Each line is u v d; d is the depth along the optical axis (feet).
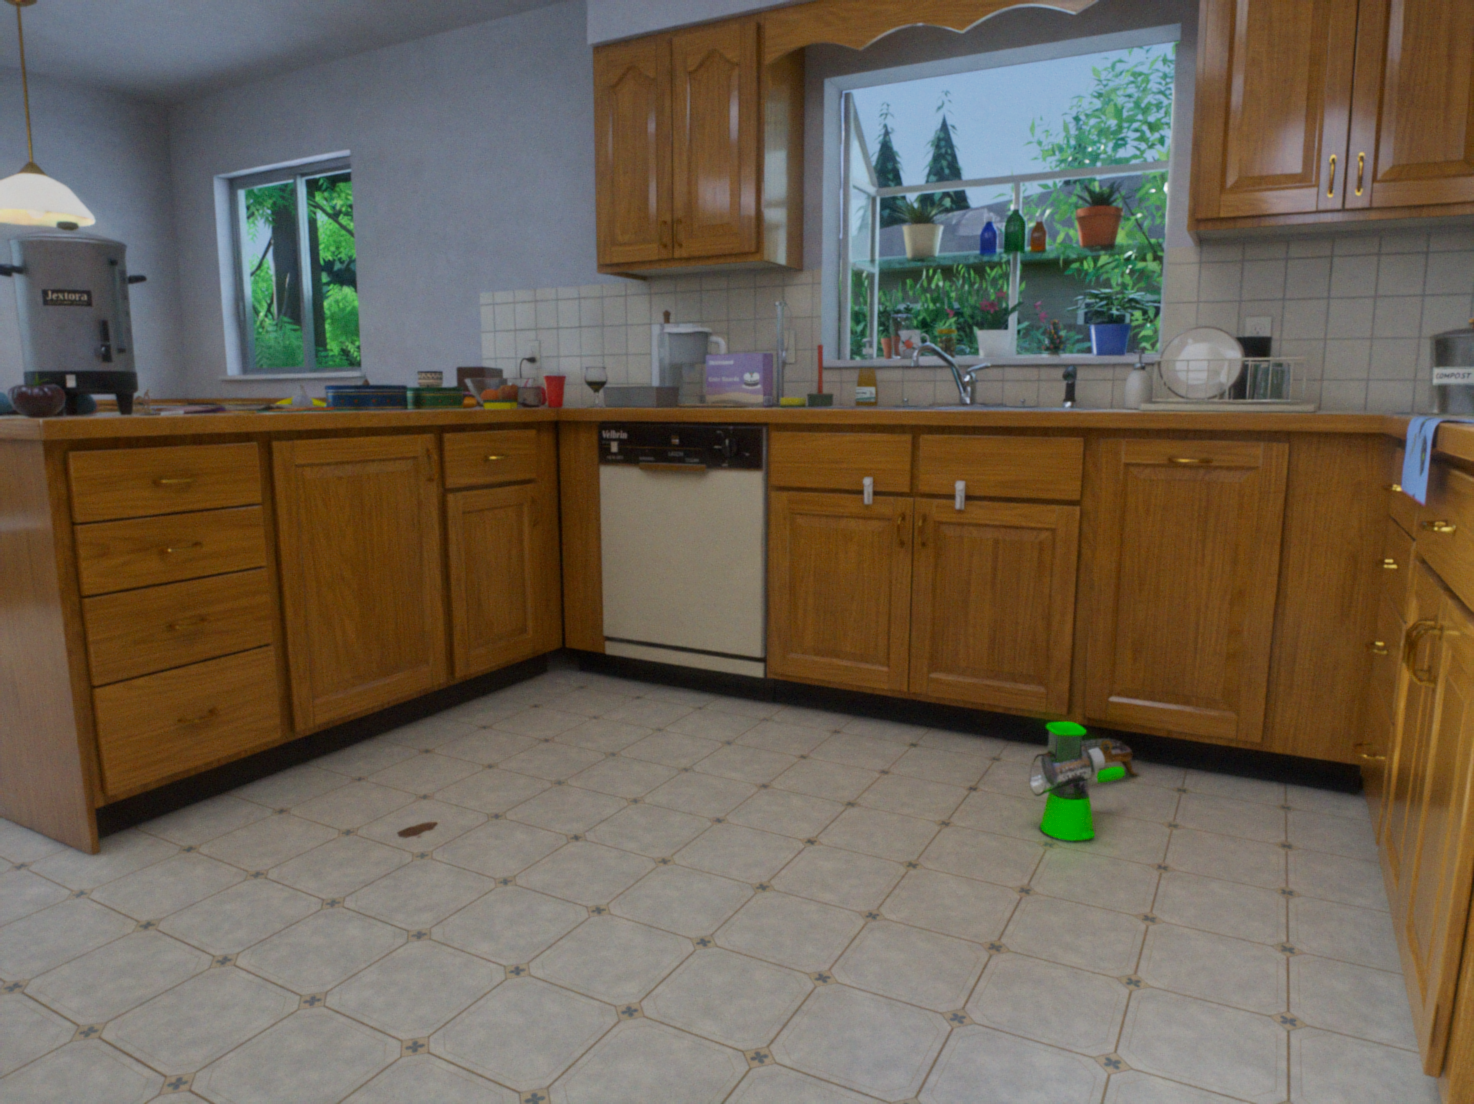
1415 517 5.577
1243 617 7.672
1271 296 8.927
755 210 10.170
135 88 15.223
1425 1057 3.868
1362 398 8.699
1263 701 7.666
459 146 13.256
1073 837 6.941
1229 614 7.701
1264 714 7.683
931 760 8.526
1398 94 7.425
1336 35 7.554
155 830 7.102
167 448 6.870
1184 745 8.283
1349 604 7.340
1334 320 8.714
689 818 7.359
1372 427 6.986
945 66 10.258
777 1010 5.031
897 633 9.078
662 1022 4.934
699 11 10.106
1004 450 8.361
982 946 5.615
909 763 8.458
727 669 10.074
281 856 6.716
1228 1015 4.946
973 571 8.653
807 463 9.265
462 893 6.229
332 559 8.200
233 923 5.842
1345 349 8.707
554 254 12.757
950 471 8.614
